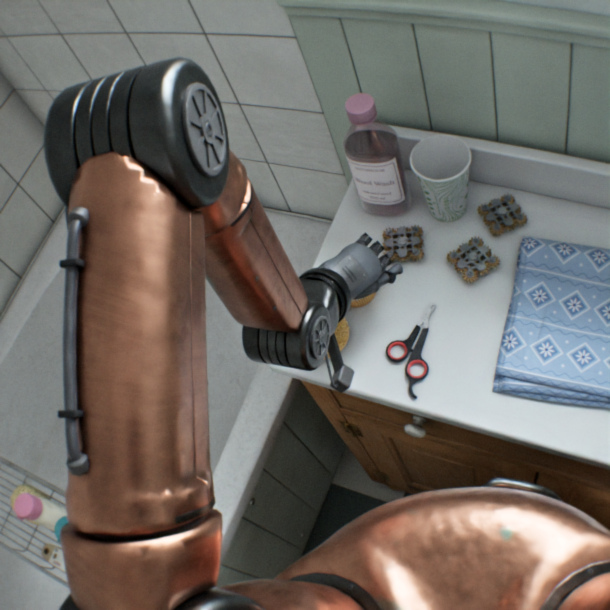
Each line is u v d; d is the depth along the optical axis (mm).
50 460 1542
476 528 500
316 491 1468
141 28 962
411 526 518
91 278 357
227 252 508
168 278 365
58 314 1466
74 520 345
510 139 870
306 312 635
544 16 657
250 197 499
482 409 794
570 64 711
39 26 1045
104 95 370
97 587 332
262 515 1223
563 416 761
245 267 528
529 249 838
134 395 345
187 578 349
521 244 843
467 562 488
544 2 662
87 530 338
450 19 719
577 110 768
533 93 776
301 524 1433
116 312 350
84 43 1049
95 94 375
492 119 852
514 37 710
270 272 557
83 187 368
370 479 1602
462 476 1139
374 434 1097
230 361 1675
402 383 837
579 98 749
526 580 464
